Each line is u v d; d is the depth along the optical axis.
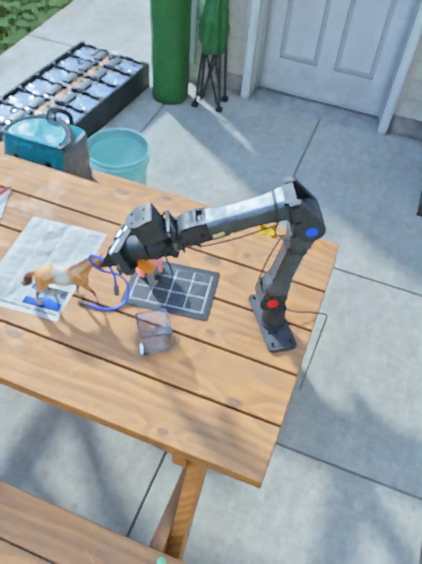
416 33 2.872
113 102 3.239
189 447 1.234
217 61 3.430
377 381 2.235
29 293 1.485
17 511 1.413
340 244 2.728
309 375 2.235
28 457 1.951
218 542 1.807
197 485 1.352
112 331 1.422
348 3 3.045
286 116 3.422
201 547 1.794
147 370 1.354
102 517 1.835
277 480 1.950
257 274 1.577
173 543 1.455
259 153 3.164
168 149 3.138
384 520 1.883
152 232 1.147
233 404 1.309
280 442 2.043
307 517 1.875
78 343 1.393
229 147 3.184
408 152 3.255
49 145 2.003
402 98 3.174
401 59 3.023
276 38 3.332
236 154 3.145
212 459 1.219
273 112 3.442
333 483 1.955
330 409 2.142
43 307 1.458
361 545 1.827
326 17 3.151
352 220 2.846
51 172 1.811
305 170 3.088
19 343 1.382
